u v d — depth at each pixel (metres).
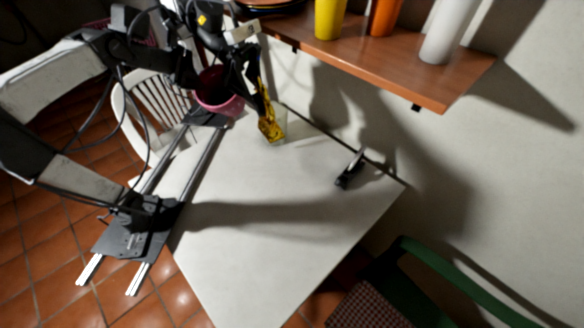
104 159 1.860
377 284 0.890
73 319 1.180
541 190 0.544
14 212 1.572
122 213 0.634
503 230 0.667
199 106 1.057
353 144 0.937
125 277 1.301
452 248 0.849
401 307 0.843
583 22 0.375
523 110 0.489
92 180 0.502
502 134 0.540
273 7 0.624
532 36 0.423
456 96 0.388
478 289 0.682
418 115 0.667
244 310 0.576
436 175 0.731
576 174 0.482
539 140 0.497
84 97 2.405
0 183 1.729
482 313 0.919
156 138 1.309
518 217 0.616
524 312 0.768
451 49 0.429
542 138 0.491
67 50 0.409
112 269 1.329
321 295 1.230
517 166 0.553
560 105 0.445
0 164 0.350
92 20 2.998
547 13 0.396
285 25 0.587
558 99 0.442
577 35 0.386
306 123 1.012
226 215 0.740
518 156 0.541
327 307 1.195
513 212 0.619
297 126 1.001
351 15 0.622
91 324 1.165
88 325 1.163
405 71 0.440
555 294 0.656
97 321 1.173
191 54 0.590
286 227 0.712
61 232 1.476
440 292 1.046
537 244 0.618
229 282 0.617
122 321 1.171
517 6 0.417
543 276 0.654
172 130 1.361
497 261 0.738
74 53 0.412
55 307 1.214
